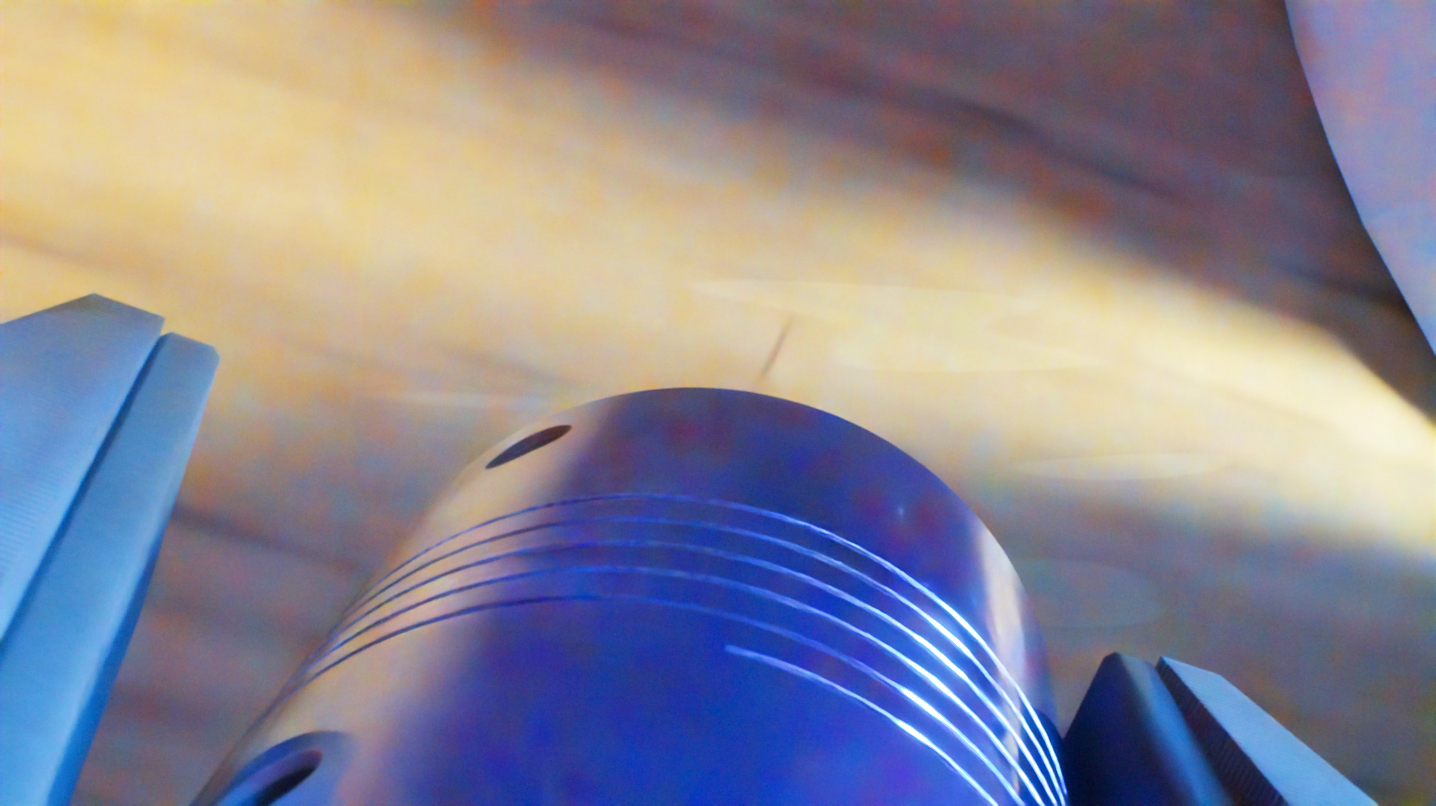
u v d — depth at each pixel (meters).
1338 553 0.132
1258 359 0.132
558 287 0.118
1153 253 0.131
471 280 0.116
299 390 0.112
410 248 0.115
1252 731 0.066
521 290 0.117
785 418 0.071
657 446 0.066
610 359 0.118
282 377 0.112
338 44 0.116
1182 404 0.130
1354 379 0.135
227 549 0.109
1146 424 0.129
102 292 0.109
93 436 0.052
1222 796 0.062
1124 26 0.133
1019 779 0.055
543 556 0.056
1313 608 0.131
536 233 0.118
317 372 0.113
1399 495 0.135
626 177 0.120
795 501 0.063
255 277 0.112
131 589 0.054
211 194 0.112
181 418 0.058
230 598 0.109
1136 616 0.126
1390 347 0.136
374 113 0.116
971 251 0.127
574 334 0.118
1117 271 0.130
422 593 0.056
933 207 0.126
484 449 0.115
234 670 0.109
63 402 0.053
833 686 0.050
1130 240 0.131
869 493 0.067
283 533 0.111
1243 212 0.134
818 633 0.053
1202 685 0.069
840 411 0.122
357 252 0.114
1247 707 0.069
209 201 0.112
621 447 0.067
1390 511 0.134
